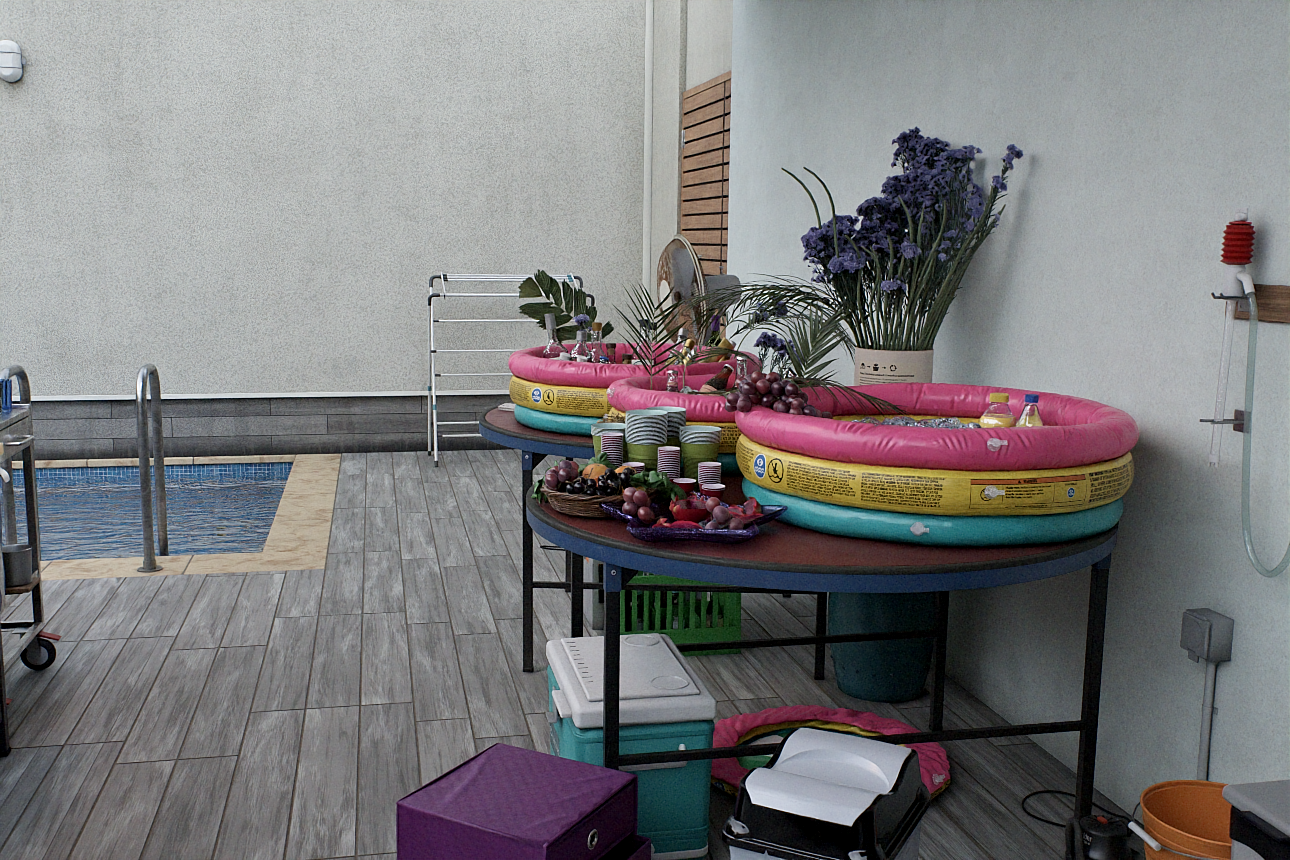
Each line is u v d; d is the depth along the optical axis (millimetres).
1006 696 3516
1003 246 3476
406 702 3603
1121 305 2934
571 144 7686
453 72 7475
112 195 7191
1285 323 2407
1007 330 3465
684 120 7064
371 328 7610
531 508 2721
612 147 7741
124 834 2789
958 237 3525
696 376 3587
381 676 3811
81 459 7400
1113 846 2625
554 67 7592
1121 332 2936
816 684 3792
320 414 7655
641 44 7679
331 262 7501
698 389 3567
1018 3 3367
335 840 2773
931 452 2353
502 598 4649
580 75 7632
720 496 2690
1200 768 2656
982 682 3655
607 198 7784
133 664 3891
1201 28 2630
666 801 2650
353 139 7416
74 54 7035
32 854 2694
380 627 4288
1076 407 2836
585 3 7571
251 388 7519
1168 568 2781
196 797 2977
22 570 3052
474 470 7199
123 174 7185
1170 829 2293
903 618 3567
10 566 3036
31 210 7115
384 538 5553
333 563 5118
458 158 7559
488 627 4302
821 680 3821
